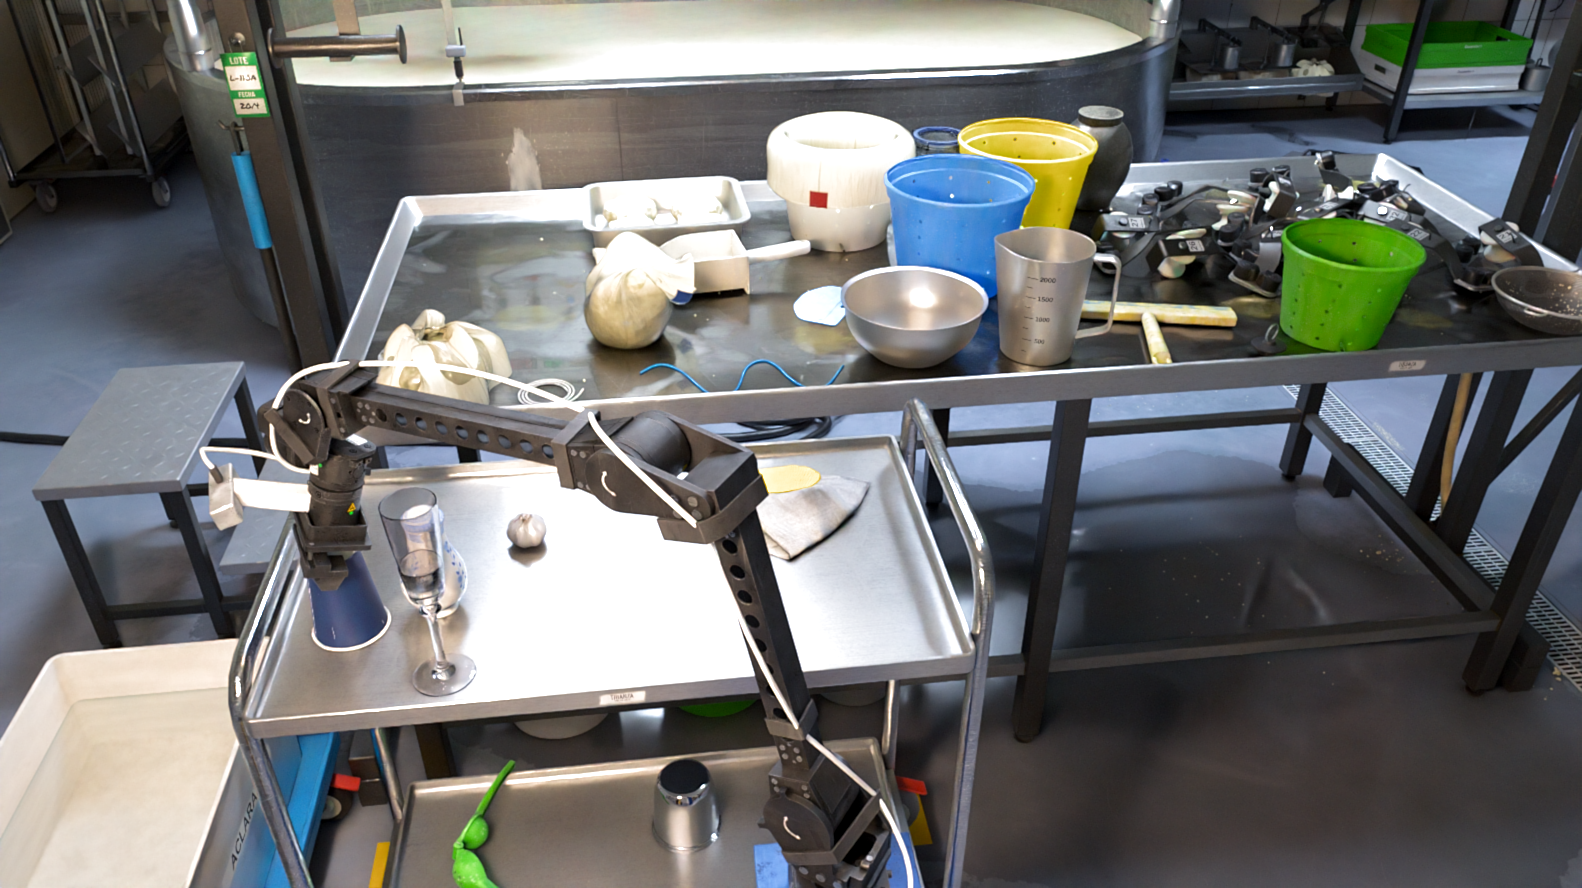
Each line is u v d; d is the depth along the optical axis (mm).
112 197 4879
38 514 2984
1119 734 2349
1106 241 2252
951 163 2201
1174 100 5826
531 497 1624
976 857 2100
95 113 4653
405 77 3612
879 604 1432
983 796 2216
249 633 1327
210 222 4646
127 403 2589
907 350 1835
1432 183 2536
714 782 2005
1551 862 2090
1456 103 5379
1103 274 2219
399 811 1948
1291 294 1965
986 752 2309
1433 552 2520
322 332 1997
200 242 4475
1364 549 2858
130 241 4484
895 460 1696
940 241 2033
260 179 1846
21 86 4810
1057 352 1901
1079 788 2232
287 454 1282
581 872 1852
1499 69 5403
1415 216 2291
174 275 4220
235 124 1827
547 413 1742
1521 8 5802
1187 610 2667
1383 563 2812
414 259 2269
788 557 1504
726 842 1900
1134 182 2633
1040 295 1836
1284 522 2952
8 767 1769
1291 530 2923
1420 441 3272
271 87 1802
